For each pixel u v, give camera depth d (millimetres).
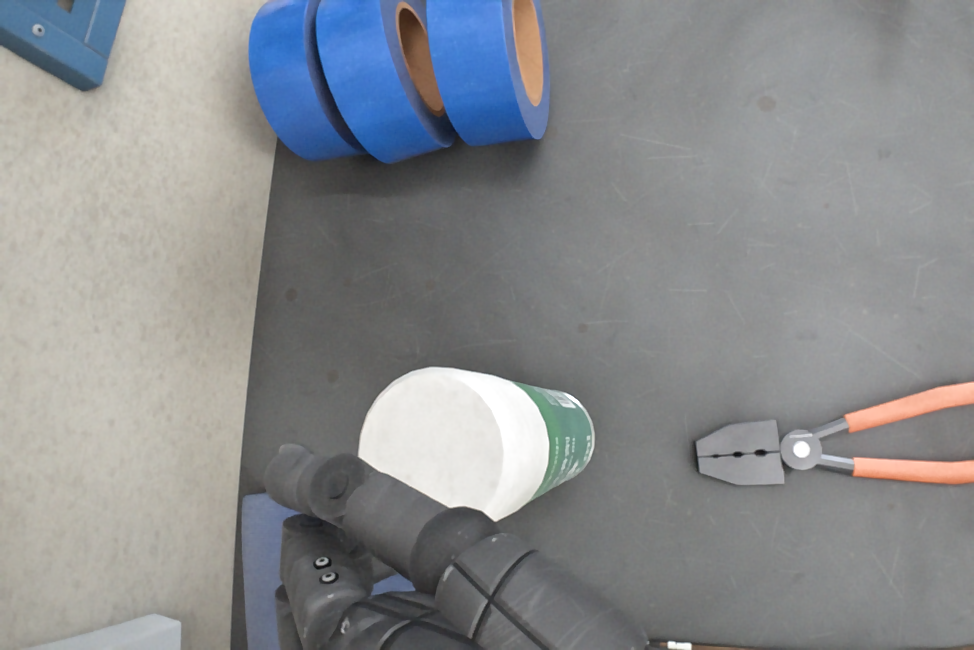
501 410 186
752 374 341
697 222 371
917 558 289
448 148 447
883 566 294
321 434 432
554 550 358
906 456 302
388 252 446
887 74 347
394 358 425
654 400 357
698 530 333
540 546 361
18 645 259
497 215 421
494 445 182
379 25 330
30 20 267
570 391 376
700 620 321
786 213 353
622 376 367
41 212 300
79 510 313
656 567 336
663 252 374
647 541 341
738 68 383
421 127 367
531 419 214
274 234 489
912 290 319
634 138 398
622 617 78
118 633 312
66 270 315
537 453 211
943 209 321
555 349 385
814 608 302
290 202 490
